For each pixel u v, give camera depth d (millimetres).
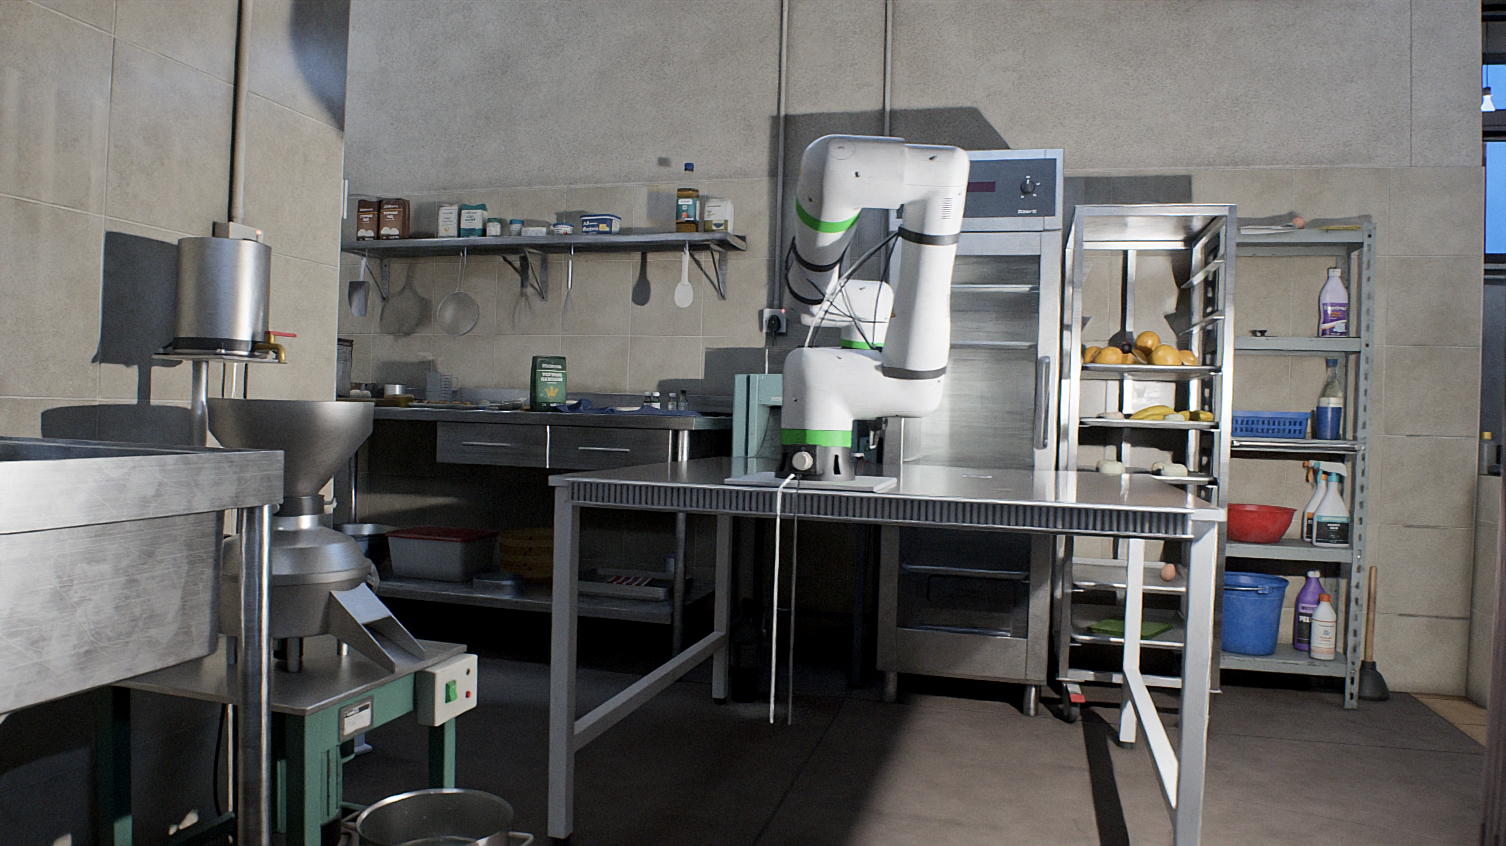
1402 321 3199
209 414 1516
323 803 1573
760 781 2321
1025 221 2843
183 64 1709
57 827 1507
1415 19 3185
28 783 1460
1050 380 2785
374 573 1765
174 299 1715
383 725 2621
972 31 3576
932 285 1797
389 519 4224
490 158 4097
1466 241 3145
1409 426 3195
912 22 3634
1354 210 3237
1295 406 3290
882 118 3665
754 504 1770
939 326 1830
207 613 1140
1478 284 3137
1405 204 3195
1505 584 1519
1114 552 3447
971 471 2542
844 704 2970
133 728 1651
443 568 3593
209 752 1818
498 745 2505
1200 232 3137
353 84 4278
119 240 1599
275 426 1477
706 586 3673
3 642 894
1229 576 3316
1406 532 3198
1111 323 3448
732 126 3819
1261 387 3318
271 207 1937
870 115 3677
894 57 3652
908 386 1867
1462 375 3151
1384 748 2624
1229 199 3343
